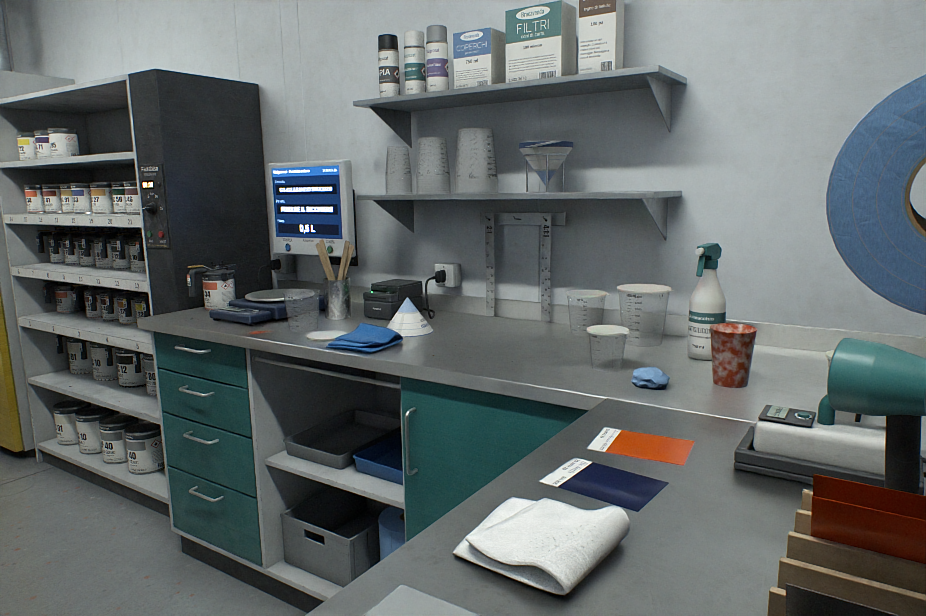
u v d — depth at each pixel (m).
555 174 1.970
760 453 0.945
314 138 2.496
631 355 1.623
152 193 2.357
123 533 2.577
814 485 0.615
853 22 1.502
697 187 1.750
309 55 2.443
